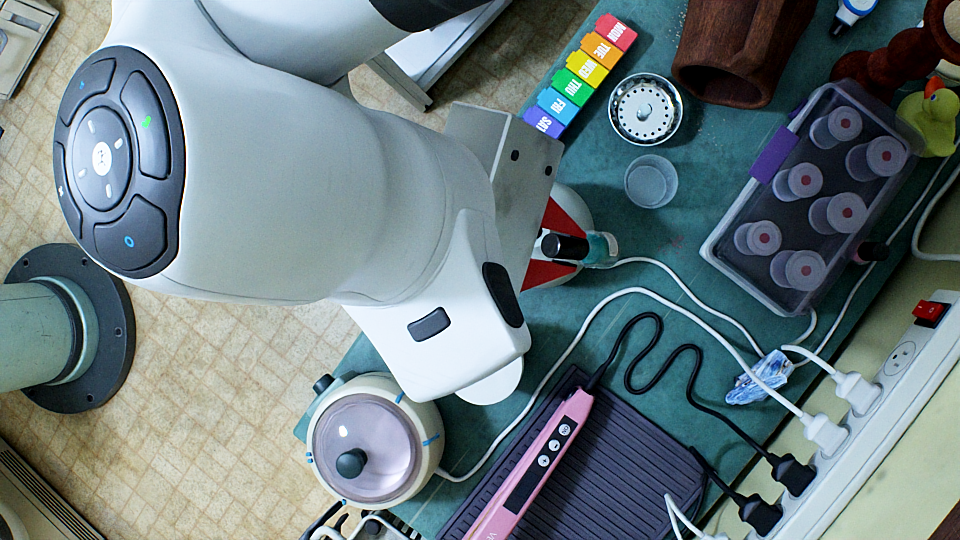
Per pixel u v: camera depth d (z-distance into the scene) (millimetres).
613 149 746
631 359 755
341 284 252
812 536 536
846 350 731
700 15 630
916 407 518
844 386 544
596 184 751
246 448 1718
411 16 233
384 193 246
